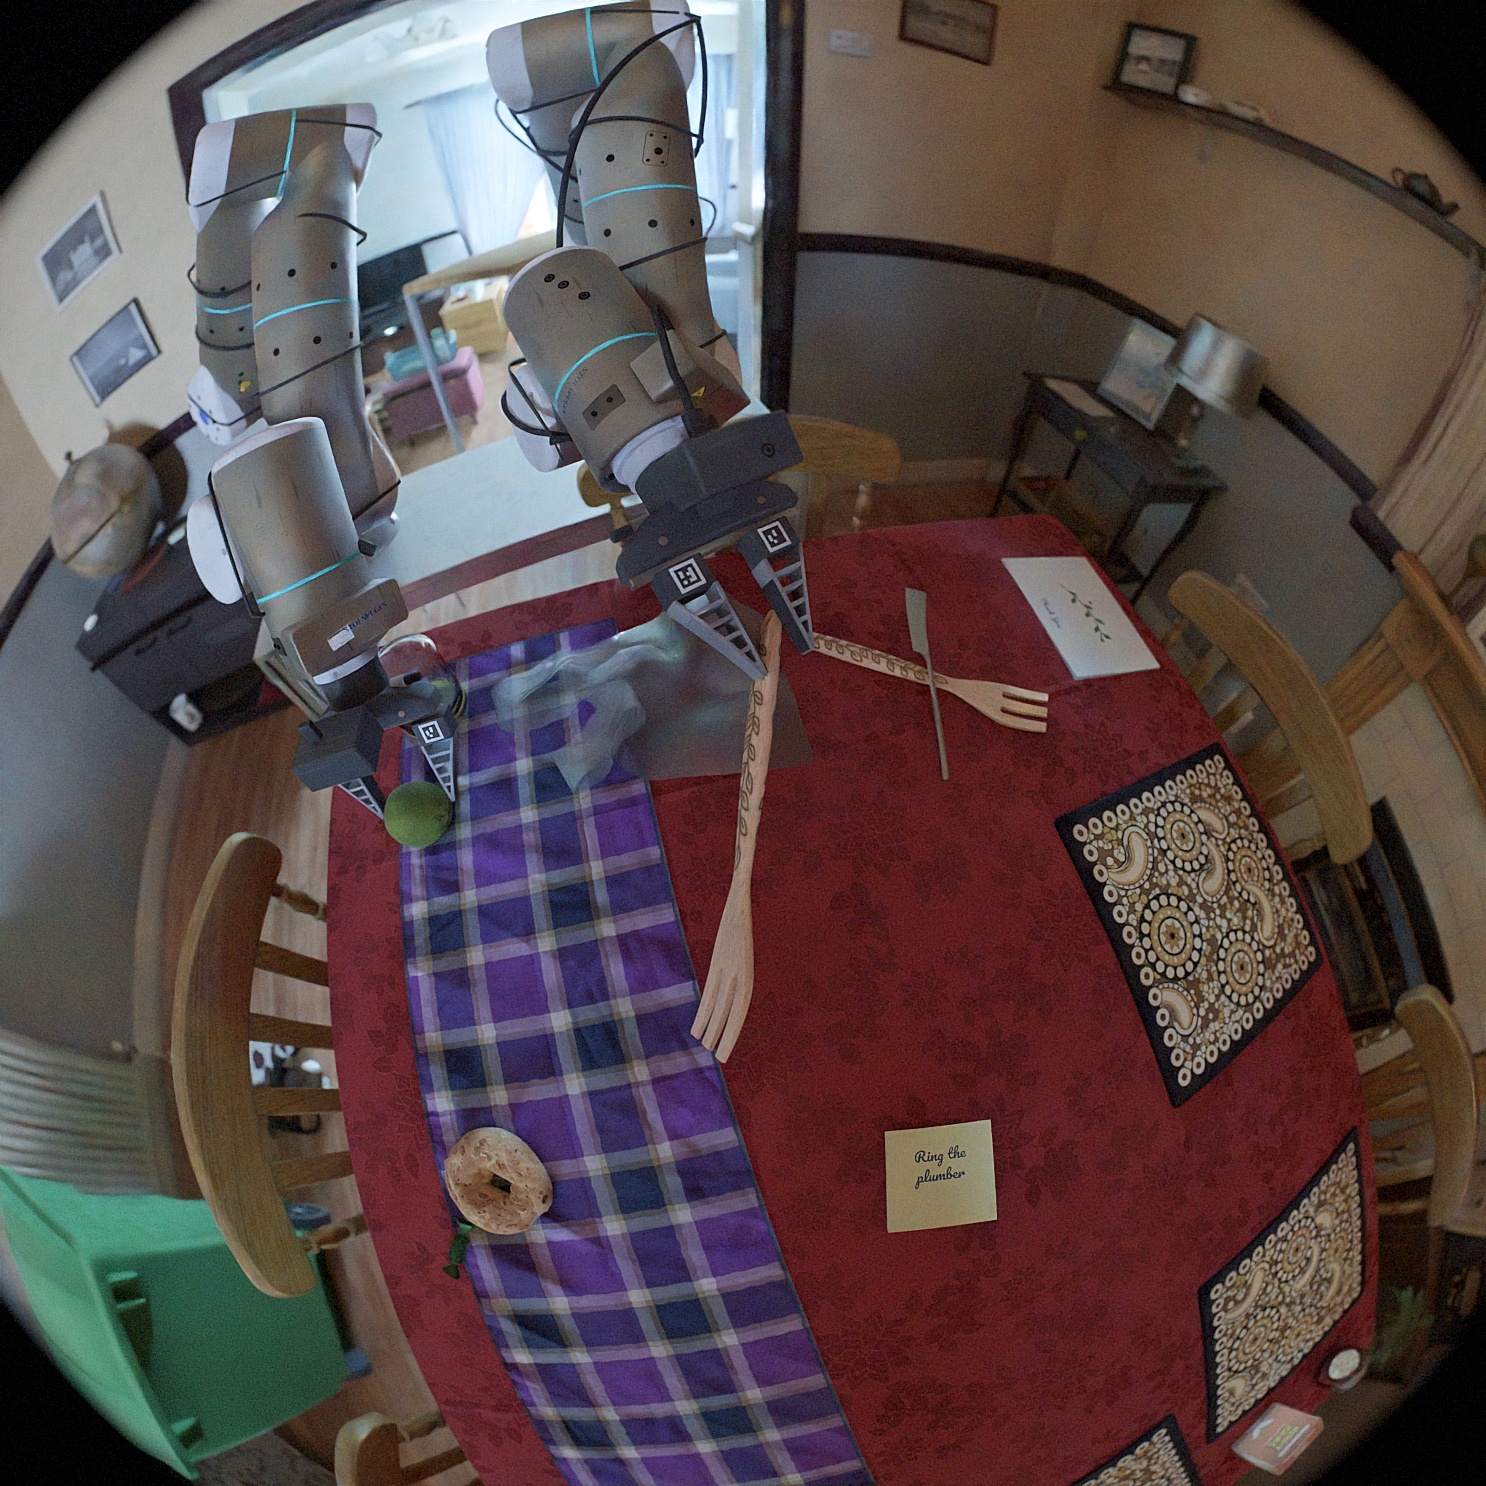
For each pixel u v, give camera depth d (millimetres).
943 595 646
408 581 710
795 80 655
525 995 413
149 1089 735
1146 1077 361
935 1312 272
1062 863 472
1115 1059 374
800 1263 304
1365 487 658
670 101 230
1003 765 526
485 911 449
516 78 193
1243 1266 225
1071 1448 148
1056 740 541
